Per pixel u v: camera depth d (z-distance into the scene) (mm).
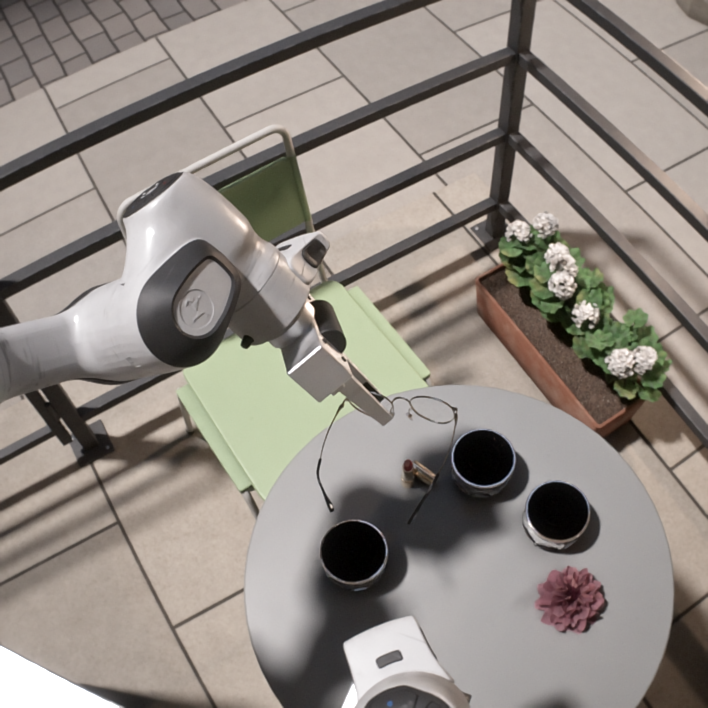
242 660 1772
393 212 2431
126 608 1840
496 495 1180
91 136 1364
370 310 1711
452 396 1268
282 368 1628
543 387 2064
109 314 719
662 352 1844
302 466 1216
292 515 1176
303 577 1127
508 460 1148
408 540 1150
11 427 2100
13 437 2085
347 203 1911
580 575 1074
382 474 1205
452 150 1989
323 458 1222
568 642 1061
